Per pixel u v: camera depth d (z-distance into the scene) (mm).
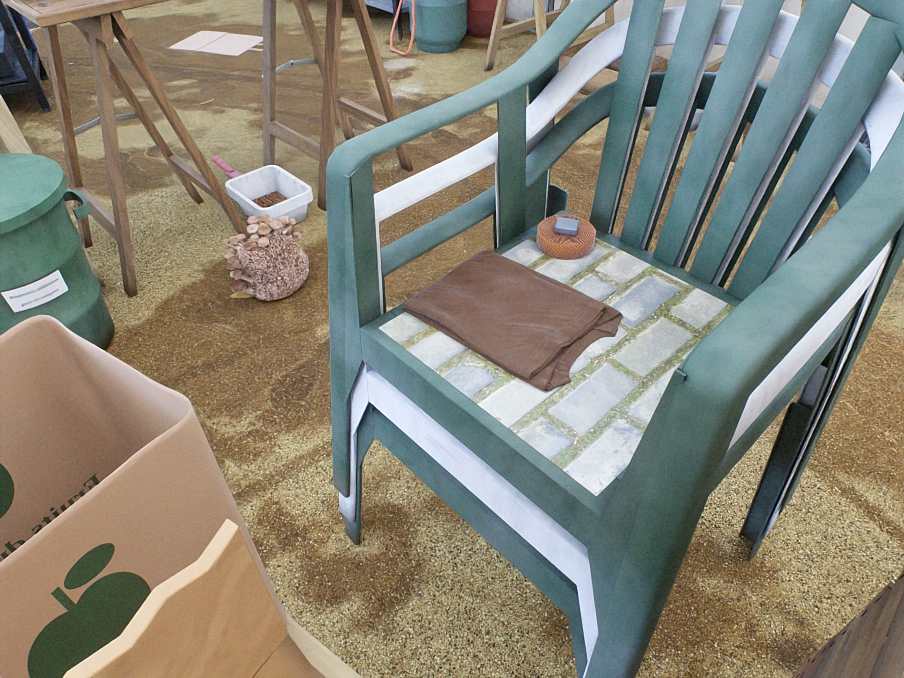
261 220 1739
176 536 265
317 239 2030
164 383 1567
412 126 752
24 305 1411
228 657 122
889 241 660
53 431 316
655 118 864
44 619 222
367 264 784
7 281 1364
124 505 233
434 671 1068
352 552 1229
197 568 106
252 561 116
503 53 3284
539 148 978
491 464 723
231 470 1373
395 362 792
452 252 1970
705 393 467
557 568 756
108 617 248
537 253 942
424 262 1932
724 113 800
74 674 91
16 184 1342
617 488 580
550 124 994
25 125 2686
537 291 861
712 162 829
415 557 1220
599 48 890
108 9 1374
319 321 1734
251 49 3353
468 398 731
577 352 783
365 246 768
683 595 1160
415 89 2939
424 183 820
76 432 329
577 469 657
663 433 512
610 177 940
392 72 3100
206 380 1573
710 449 485
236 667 126
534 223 1119
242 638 124
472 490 798
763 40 745
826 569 1195
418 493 1326
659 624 1122
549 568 757
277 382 1566
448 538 1249
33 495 320
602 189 957
